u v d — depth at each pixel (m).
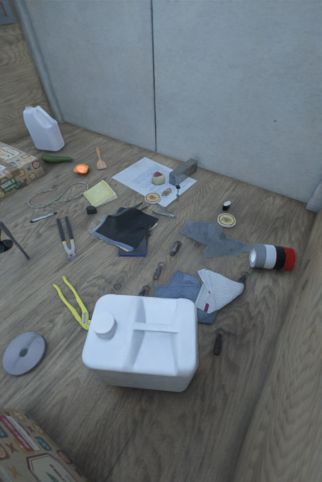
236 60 0.932
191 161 1.313
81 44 1.305
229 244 0.992
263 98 0.963
